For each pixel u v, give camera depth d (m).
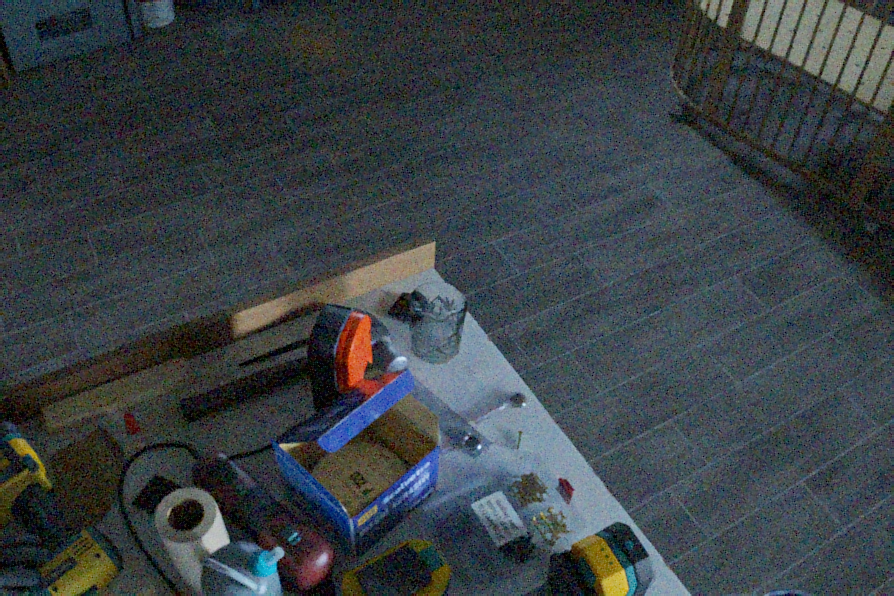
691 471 2.188
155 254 2.689
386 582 0.897
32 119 3.207
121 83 3.396
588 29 3.831
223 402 1.103
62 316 2.488
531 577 0.967
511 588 0.957
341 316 1.029
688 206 2.953
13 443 0.978
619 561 0.852
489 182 3.001
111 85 3.385
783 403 2.354
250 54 3.573
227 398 1.104
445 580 0.914
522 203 2.927
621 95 3.443
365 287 1.269
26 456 0.968
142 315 2.503
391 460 1.053
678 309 2.599
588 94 3.436
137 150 3.074
